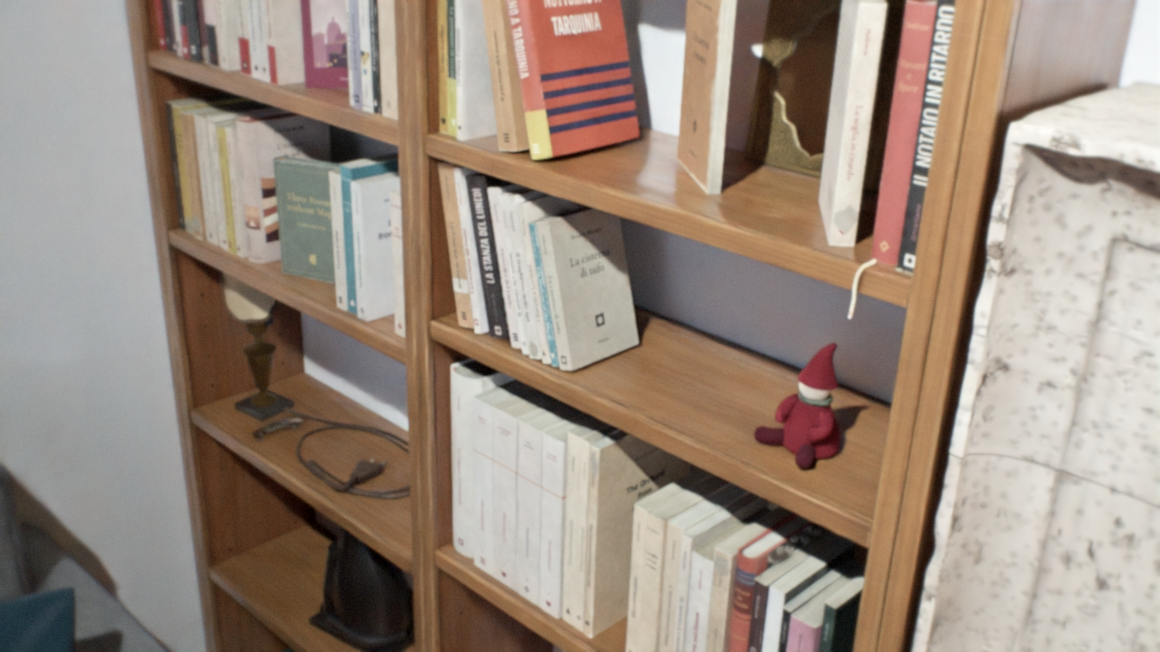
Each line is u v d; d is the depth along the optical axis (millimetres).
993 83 718
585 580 1191
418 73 1122
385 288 1347
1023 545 830
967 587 861
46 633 1175
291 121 1476
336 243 1345
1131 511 770
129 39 1538
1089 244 736
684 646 1107
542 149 1055
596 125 1093
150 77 1536
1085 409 773
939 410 810
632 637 1157
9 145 1474
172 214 1620
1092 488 785
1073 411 777
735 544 1039
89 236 1587
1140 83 848
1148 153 665
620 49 1110
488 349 1170
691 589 1074
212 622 1896
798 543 1060
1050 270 755
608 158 1086
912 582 869
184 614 1901
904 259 817
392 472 1586
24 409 1596
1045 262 754
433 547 1346
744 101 1113
